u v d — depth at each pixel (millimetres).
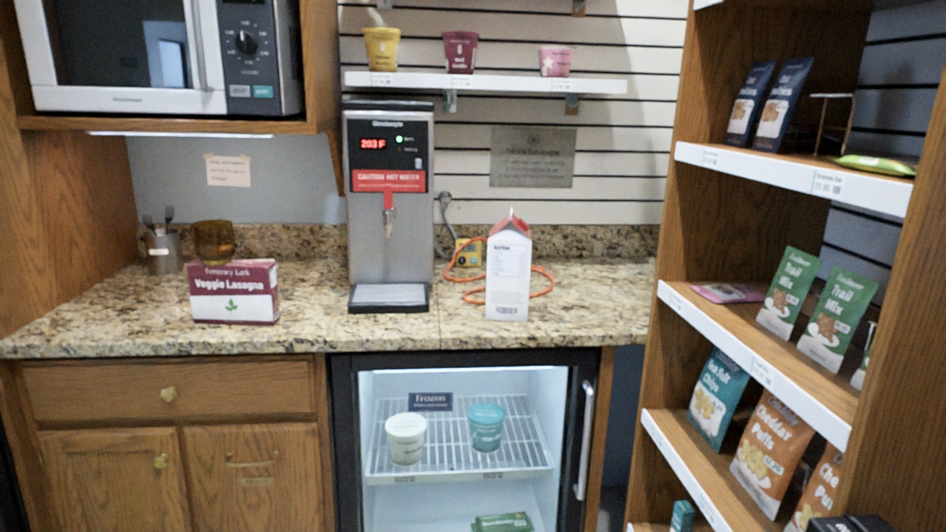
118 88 1155
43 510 1227
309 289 1432
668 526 1303
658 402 1219
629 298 1429
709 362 1129
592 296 1437
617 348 1942
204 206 1658
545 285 1511
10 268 1133
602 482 2106
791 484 991
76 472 1209
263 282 1172
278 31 1190
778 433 902
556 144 1689
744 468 963
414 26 1554
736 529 883
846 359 807
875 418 601
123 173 1566
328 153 1649
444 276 1540
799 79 861
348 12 1526
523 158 1692
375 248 1393
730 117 1048
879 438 610
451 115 1635
